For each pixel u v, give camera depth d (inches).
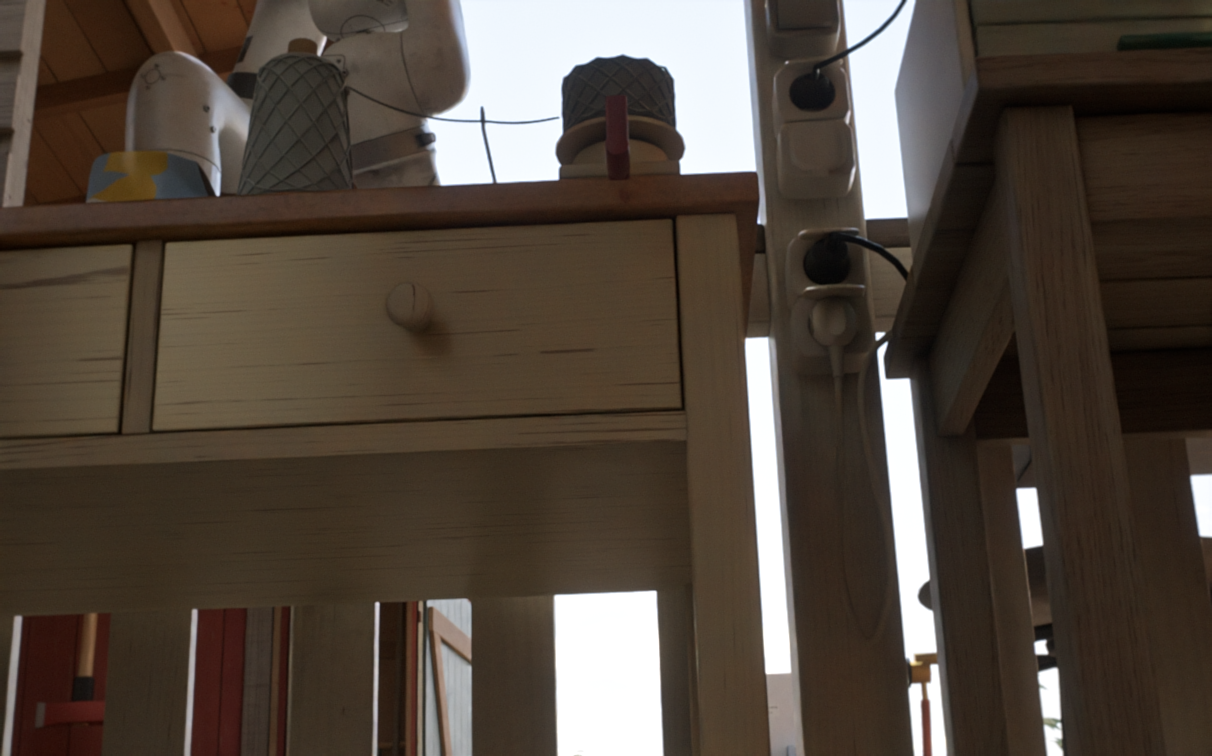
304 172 45.58
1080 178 39.23
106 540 46.86
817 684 53.28
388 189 42.35
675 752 54.11
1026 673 54.55
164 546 47.63
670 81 46.02
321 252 42.31
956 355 49.89
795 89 58.17
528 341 41.24
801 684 53.37
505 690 55.02
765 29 61.79
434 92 52.92
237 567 50.07
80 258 42.52
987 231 44.52
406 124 53.40
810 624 53.97
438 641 271.39
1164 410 54.59
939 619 52.39
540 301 41.61
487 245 42.20
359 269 42.11
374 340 41.41
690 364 40.87
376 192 42.32
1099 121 40.27
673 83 46.10
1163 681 54.28
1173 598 55.22
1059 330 37.91
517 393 40.78
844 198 59.24
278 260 42.28
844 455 53.51
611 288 41.66
